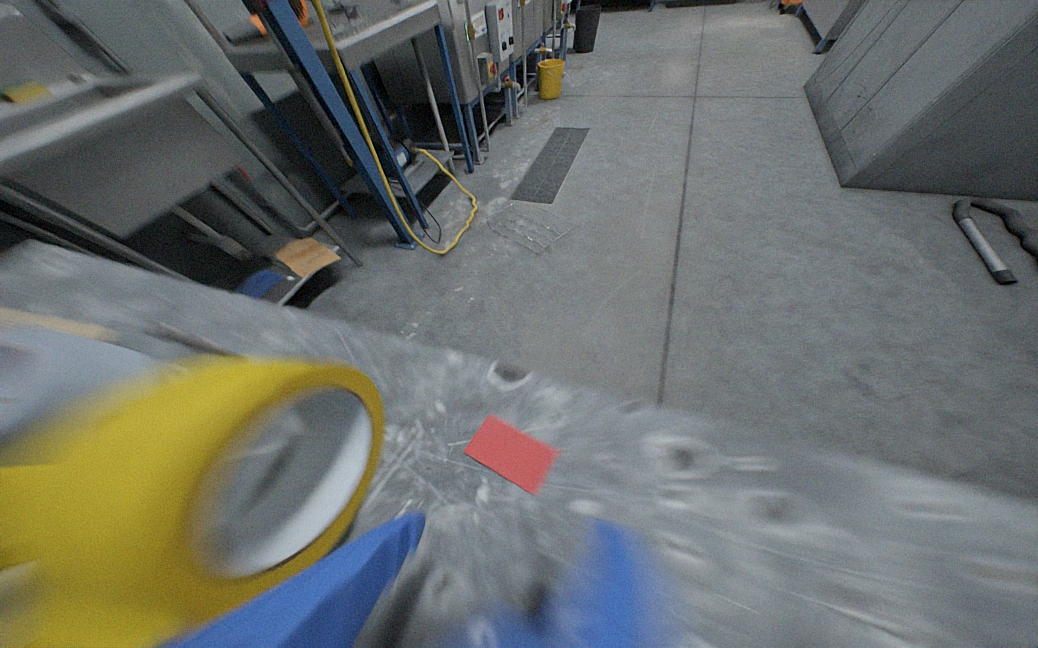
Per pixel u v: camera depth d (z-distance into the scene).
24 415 0.161
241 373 0.105
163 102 0.740
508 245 1.526
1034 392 0.898
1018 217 1.251
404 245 1.599
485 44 1.671
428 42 1.474
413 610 0.131
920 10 1.386
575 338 1.167
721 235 1.415
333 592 0.053
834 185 1.545
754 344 1.078
